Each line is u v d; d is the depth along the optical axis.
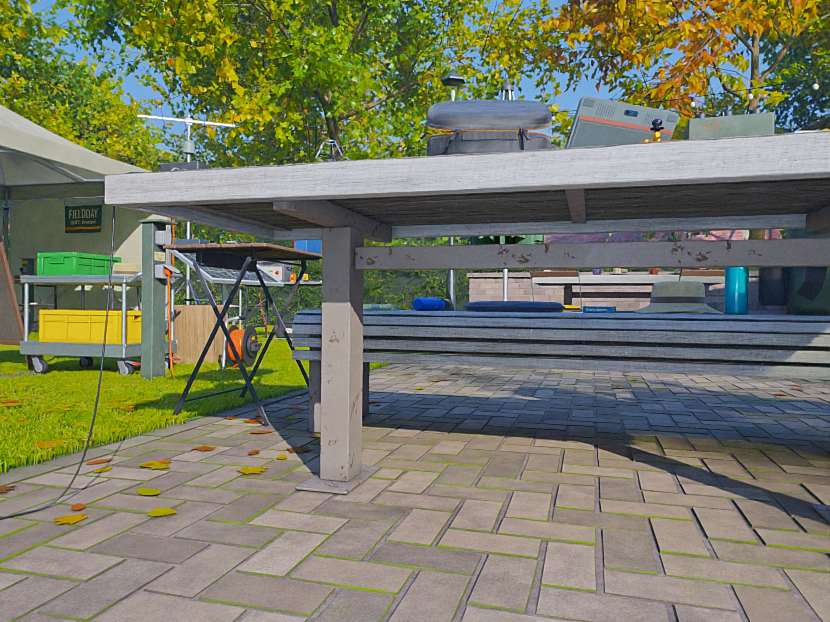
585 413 2.726
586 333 1.947
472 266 1.540
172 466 1.774
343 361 1.603
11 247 9.786
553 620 0.922
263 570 1.082
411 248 1.584
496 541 1.223
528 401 3.067
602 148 1.101
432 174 1.187
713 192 1.354
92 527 1.288
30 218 9.683
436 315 2.119
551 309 2.120
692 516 1.400
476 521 1.334
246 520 1.333
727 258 1.381
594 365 1.940
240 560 1.127
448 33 21.095
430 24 21.115
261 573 1.071
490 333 2.031
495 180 1.154
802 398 3.282
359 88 14.378
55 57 25.695
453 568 1.098
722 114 1.106
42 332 3.985
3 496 1.491
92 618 0.923
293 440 2.120
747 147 1.037
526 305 2.127
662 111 1.544
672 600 0.993
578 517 1.378
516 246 1.510
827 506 1.453
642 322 1.918
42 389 3.211
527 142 1.245
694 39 14.106
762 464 1.868
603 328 1.938
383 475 1.692
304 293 12.760
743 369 1.825
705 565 1.129
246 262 2.367
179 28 18.837
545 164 1.128
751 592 1.025
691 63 13.753
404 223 1.904
